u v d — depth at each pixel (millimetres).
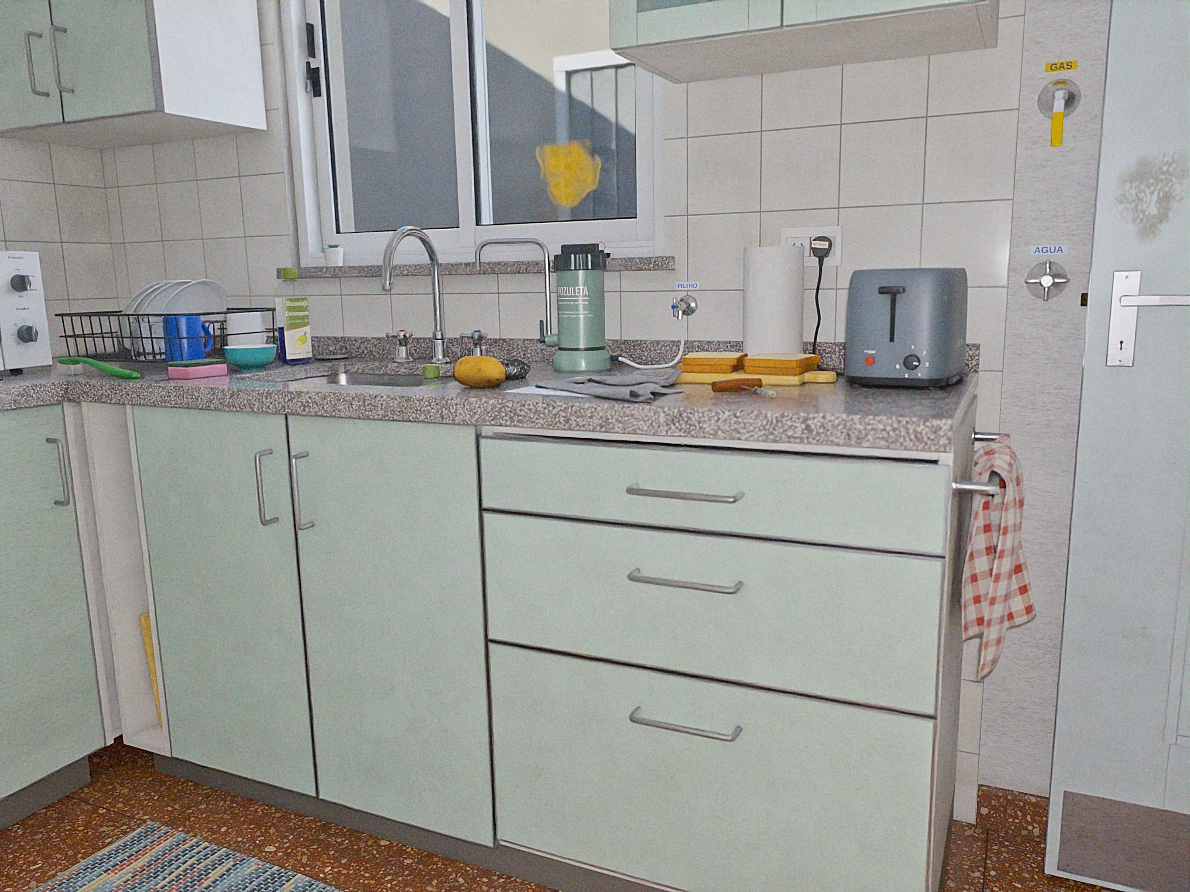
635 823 1473
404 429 1531
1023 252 1609
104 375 1927
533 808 1556
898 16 1353
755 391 1449
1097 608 1541
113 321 2593
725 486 1307
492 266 2031
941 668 1242
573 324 1789
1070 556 1545
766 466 1276
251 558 1738
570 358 1793
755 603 1319
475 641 1546
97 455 1891
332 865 1737
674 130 1836
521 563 1478
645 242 1932
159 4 1959
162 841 1803
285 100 2260
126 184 2509
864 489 1224
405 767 1664
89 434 1876
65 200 2443
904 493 1202
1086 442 1505
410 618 1597
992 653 1310
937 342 1400
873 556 1234
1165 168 1394
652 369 1816
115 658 1969
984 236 1631
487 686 1552
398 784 1679
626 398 1357
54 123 2111
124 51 1981
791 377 1505
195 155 2385
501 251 2083
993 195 1614
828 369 1748
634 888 1580
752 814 1380
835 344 1752
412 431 1525
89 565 1936
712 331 1875
